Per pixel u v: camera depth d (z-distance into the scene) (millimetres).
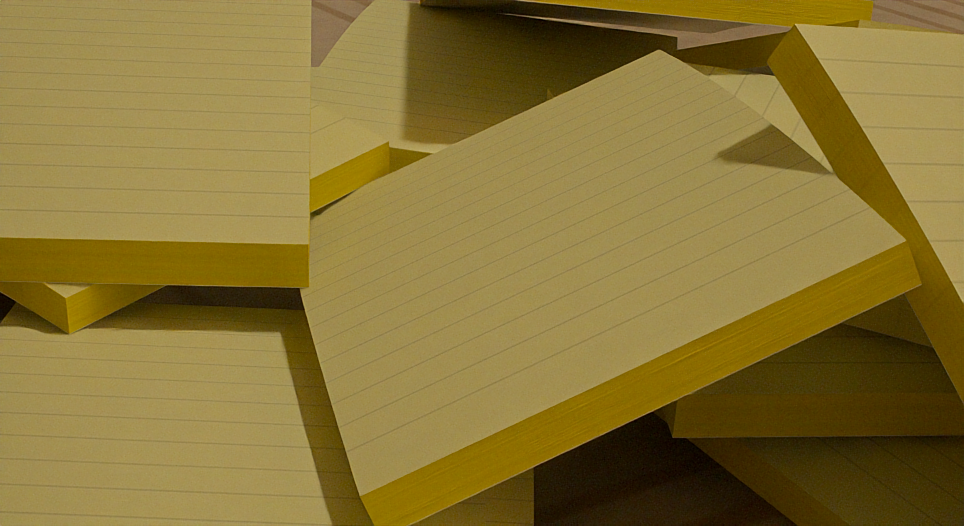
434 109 491
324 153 434
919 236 315
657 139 378
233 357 370
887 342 382
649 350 304
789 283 305
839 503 357
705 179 350
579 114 417
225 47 453
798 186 333
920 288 314
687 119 382
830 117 335
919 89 344
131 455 326
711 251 324
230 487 317
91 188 387
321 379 362
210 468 323
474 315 338
